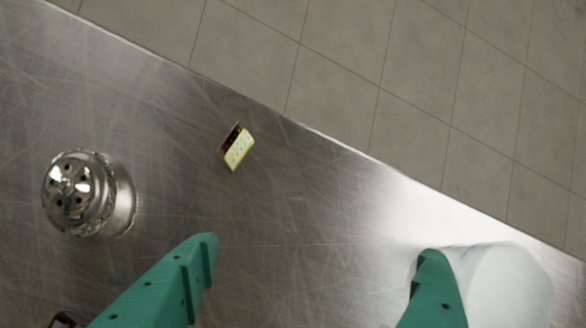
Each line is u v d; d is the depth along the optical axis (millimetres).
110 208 206
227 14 1242
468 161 1499
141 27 1156
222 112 325
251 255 323
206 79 323
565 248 1623
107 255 289
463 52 1533
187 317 104
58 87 288
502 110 1573
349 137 1345
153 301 89
